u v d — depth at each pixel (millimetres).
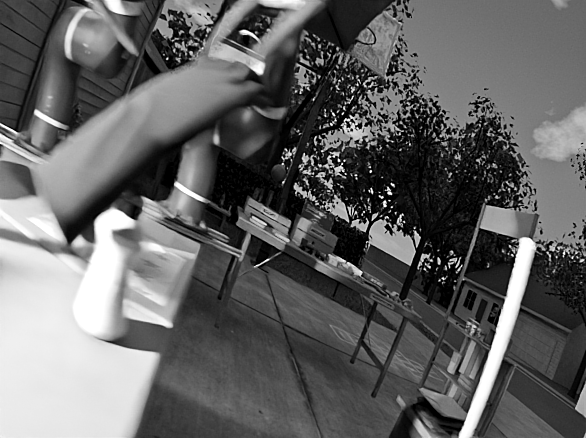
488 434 3320
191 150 1186
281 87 1008
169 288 704
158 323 548
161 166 1919
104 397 325
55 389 282
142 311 563
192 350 2188
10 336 291
